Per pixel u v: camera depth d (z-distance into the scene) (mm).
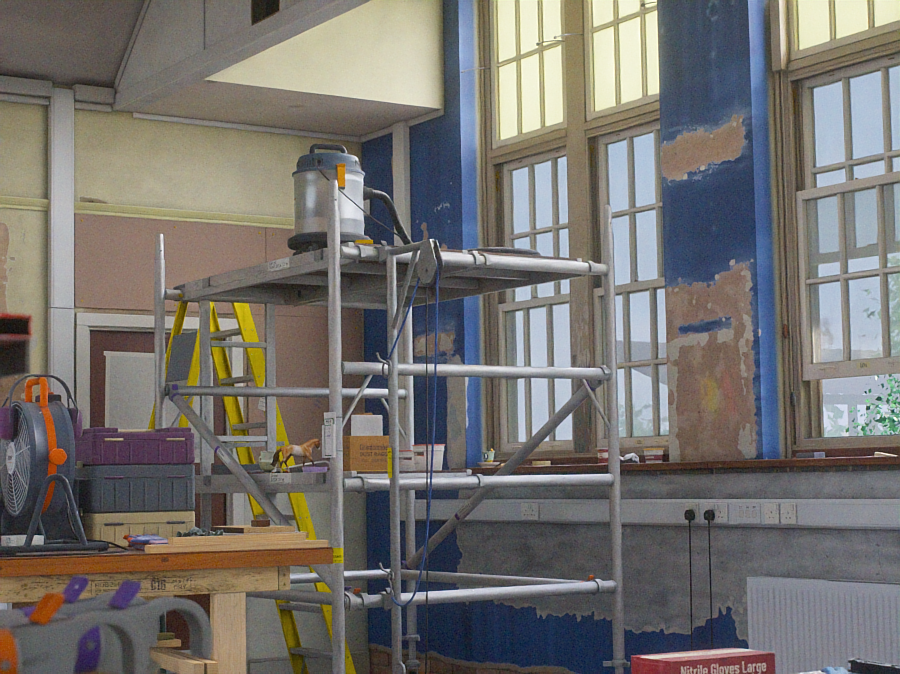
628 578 8239
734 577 7629
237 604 5119
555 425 7991
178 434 5622
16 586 4854
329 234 7004
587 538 8512
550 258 7697
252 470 8272
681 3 8049
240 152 10024
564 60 9057
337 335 6967
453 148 9628
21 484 5074
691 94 7970
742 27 7698
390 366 6964
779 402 7581
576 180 8925
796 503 7256
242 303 8987
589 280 8809
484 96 9645
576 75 8953
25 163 9307
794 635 7156
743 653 3127
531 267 7532
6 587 4842
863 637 6840
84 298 9418
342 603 6882
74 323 9387
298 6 7782
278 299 8733
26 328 1358
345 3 7542
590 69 8874
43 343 9282
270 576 5169
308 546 5206
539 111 9269
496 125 9566
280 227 10117
